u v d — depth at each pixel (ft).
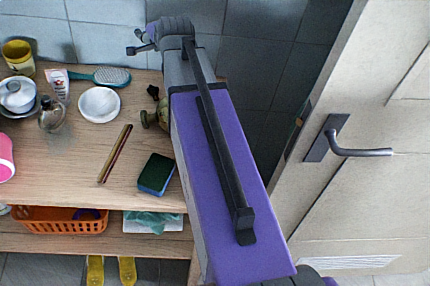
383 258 5.085
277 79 4.148
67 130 3.529
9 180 3.220
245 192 1.699
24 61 3.551
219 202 1.655
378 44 2.082
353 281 5.719
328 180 3.277
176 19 2.612
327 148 2.849
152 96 3.839
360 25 1.970
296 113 4.447
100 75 3.784
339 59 2.152
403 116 2.620
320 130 2.667
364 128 2.701
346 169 3.113
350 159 2.997
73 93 3.746
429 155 3.027
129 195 3.277
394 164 3.136
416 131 2.776
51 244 4.732
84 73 3.887
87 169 3.354
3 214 4.834
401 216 4.021
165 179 3.274
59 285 5.223
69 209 4.969
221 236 1.552
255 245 1.538
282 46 3.786
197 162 1.785
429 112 2.604
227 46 3.786
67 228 4.841
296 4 3.409
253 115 4.630
